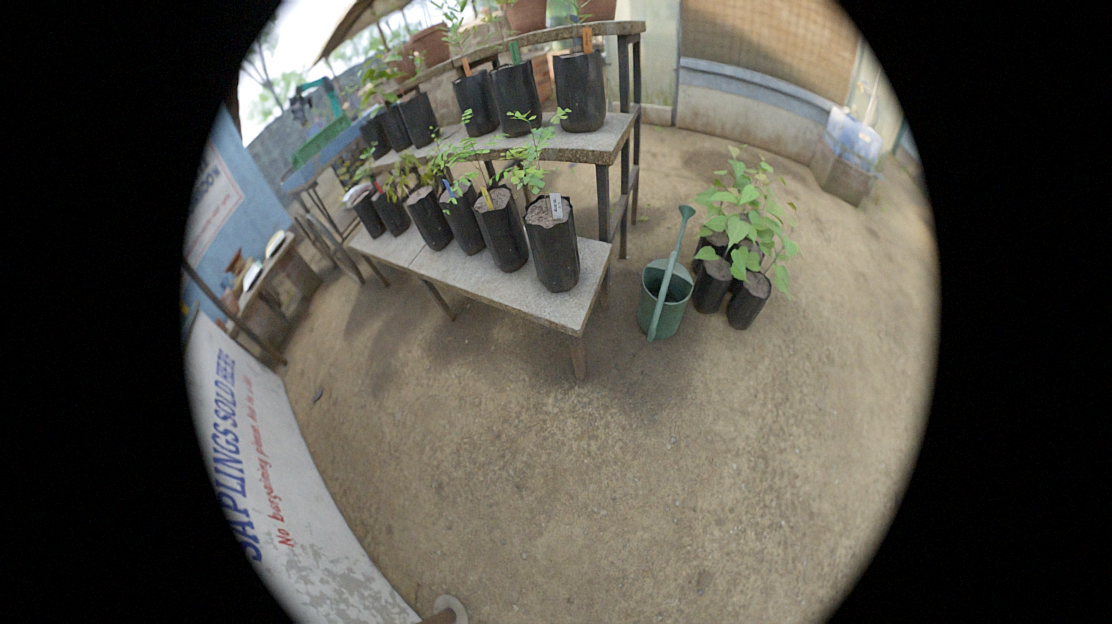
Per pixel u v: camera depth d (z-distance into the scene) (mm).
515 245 673
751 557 463
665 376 859
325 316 1404
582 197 1539
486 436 842
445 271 799
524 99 598
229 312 739
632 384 866
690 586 474
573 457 763
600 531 623
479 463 790
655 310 759
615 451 752
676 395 814
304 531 421
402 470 790
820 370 704
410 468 794
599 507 664
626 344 955
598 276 677
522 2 571
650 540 583
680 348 903
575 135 617
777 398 710
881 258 876
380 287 1422
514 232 651
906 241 869
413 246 930
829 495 457
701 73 1563
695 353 880
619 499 668
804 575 352
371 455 828
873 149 813
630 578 529
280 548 279
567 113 587
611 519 638
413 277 1402
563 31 564
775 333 845
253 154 3561
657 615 446
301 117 933
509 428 847
